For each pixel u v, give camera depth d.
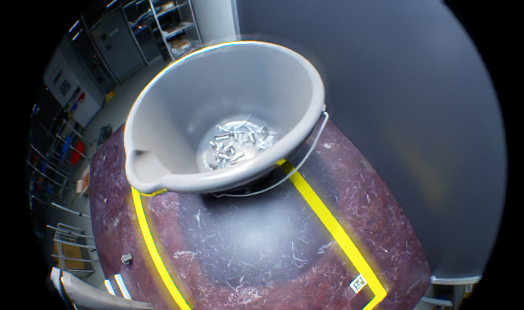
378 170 0.370
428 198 0.221
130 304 0.069
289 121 0.310
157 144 0.234
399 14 0.078
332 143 0.422
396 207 0.331
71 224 0.848
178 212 0.348
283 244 0.316
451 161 0.134
